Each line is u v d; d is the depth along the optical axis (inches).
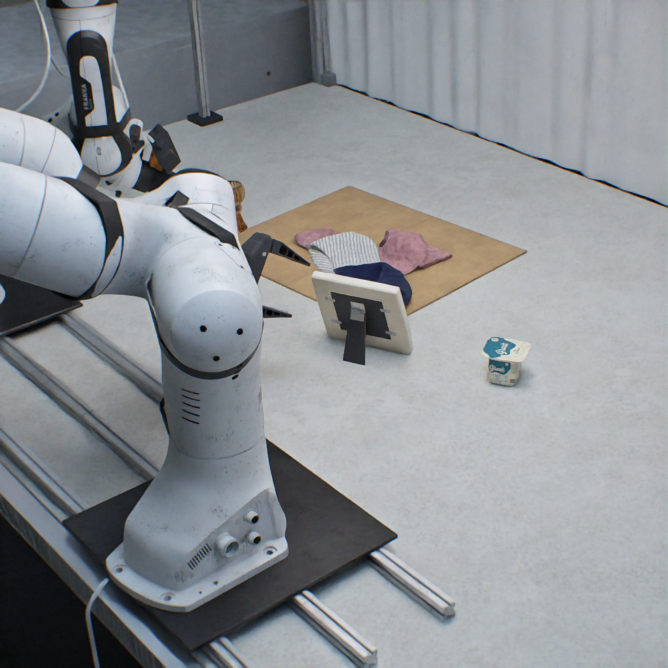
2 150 53.88
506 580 57.07
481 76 102.58
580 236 87.83
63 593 94.86
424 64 108.24
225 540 55.10
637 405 69.07
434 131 106.70
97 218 49.19
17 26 131.28
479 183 96.65
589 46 92.52
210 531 55.03
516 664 52.51
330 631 53.73
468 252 85.99
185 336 48.76
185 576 54.91
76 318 78.70
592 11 91.09
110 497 63.72
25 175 48.62
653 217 90.05
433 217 91.18
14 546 99.97
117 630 57.26
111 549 58.50
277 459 64.23
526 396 70.31
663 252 85.15
